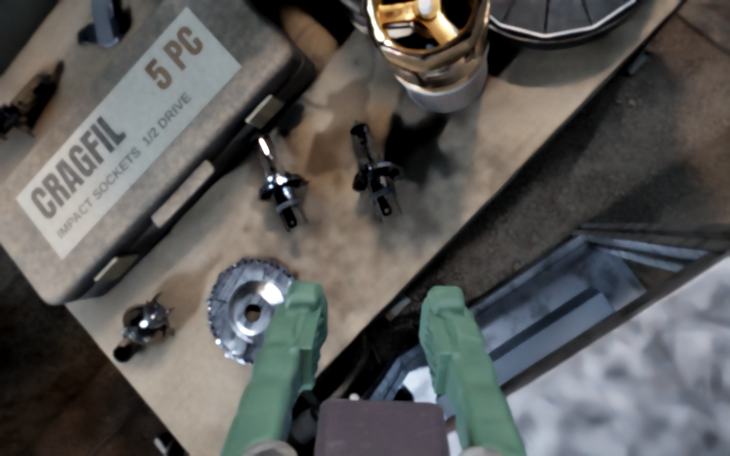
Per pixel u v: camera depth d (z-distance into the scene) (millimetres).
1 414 1442
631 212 1195
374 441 122
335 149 453
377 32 295
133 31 499
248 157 470
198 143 411
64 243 435
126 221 424
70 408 1511
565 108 412
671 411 401
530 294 1095
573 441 416
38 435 1527
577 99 411
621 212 1200
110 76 430
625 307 452
